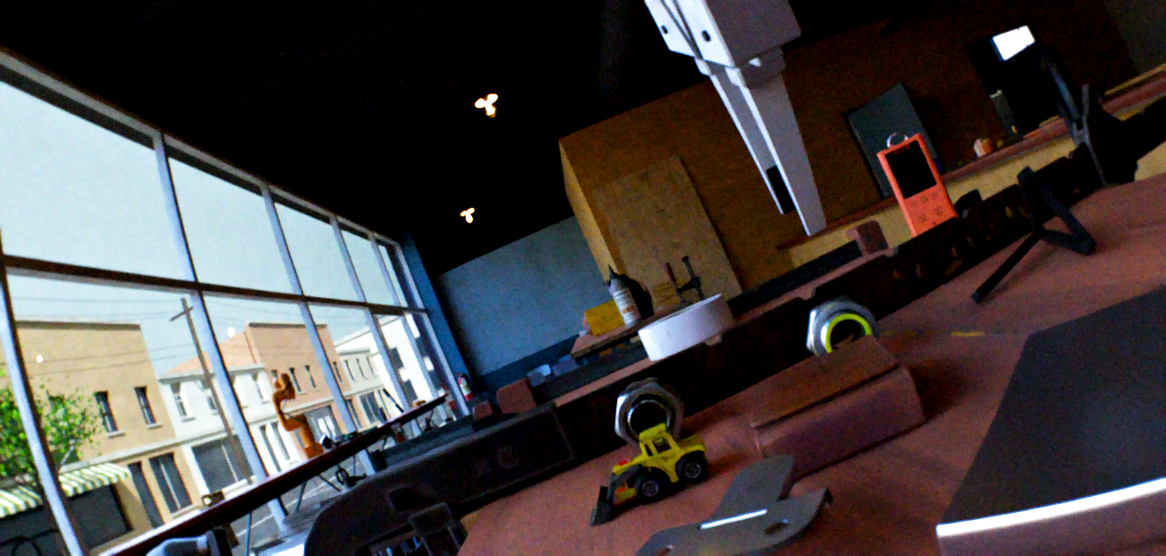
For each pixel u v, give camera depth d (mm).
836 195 7034
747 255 6941
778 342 515
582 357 3175
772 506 193
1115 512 100
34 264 1897
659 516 302
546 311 9857
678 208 6899
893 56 7211
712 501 291
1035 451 141
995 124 7204
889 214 4447
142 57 3328
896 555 164
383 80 6144
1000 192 534
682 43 340
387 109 5768
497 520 424
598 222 6912
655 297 6738
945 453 213
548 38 5911
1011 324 314
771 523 180
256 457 3279
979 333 330
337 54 5219
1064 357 186
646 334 1051
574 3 6364
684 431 463
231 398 3300
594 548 293
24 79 2147
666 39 371
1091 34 7437
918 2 6188
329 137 5764
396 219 9586
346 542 478
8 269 1728
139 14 2705
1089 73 7370
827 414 261
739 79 301
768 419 280
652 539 213
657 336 1030
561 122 6989
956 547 132
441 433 1145
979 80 7246
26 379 1653
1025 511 118
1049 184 537
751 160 7027
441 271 9848
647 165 6980
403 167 8792
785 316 517
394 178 9181
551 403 504
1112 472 108
